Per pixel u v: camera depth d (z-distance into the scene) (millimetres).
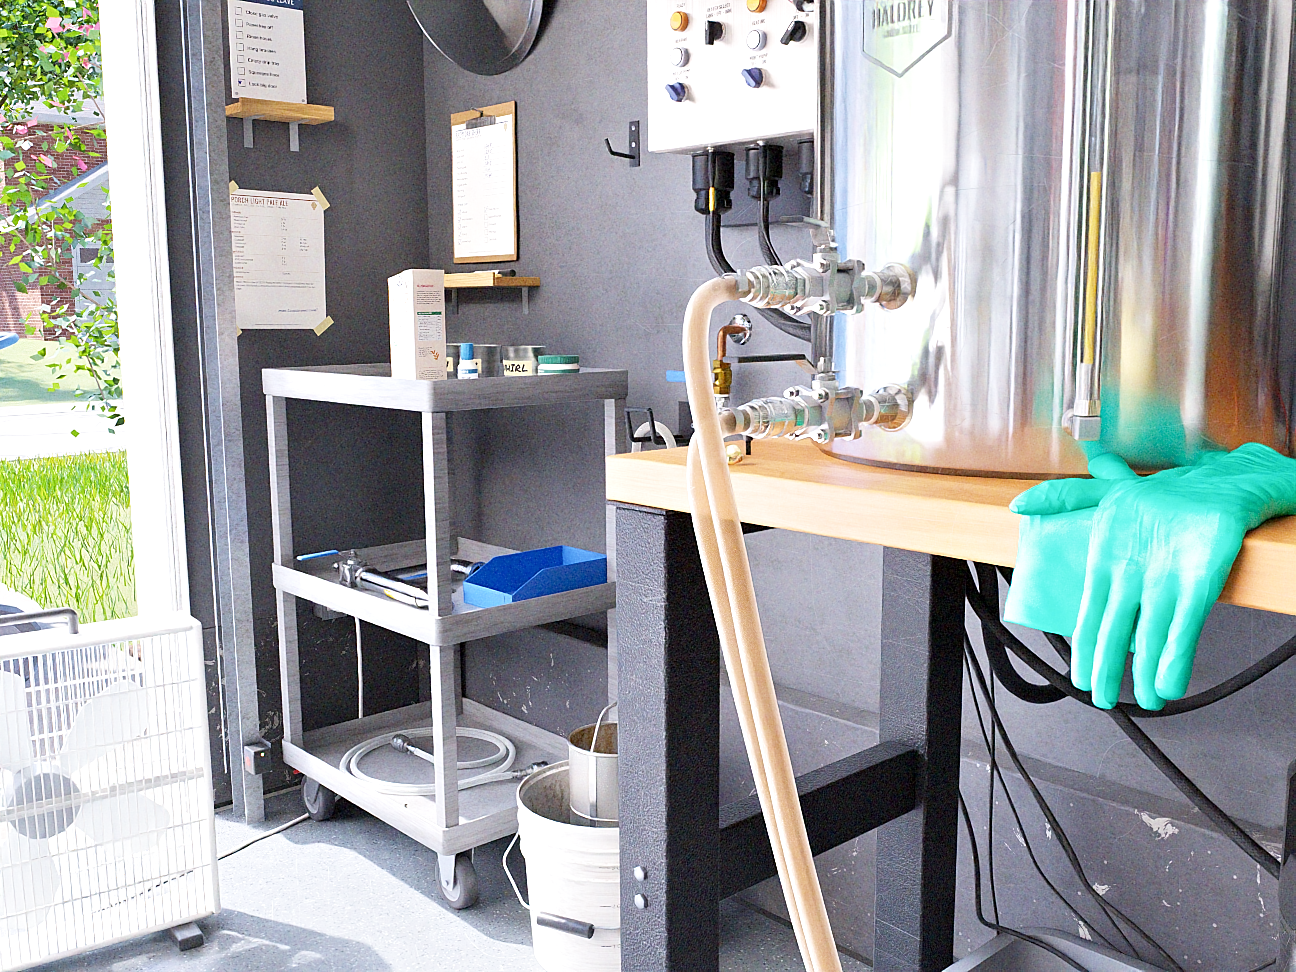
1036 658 1505
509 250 2530
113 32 2415
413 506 2815
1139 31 947
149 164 2339
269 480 2569
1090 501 832
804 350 1994
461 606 2200
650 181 2219
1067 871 1656
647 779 1215
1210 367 995
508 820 2107
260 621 2583
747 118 1702
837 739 1936
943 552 928
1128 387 987
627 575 1205
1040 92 967
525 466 2588
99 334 7678
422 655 2842
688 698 1202
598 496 2420
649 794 1215
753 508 1068
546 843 1843
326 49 2555
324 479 2655
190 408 2439
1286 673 1484
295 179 2539
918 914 1533
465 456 2751
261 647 2591
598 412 2394
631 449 2333
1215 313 990
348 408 2677
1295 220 1033
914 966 1546
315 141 2560
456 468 2783
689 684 1201
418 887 2199
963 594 1516
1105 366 985
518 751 2483
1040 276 986
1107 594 801
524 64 2452
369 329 2692
